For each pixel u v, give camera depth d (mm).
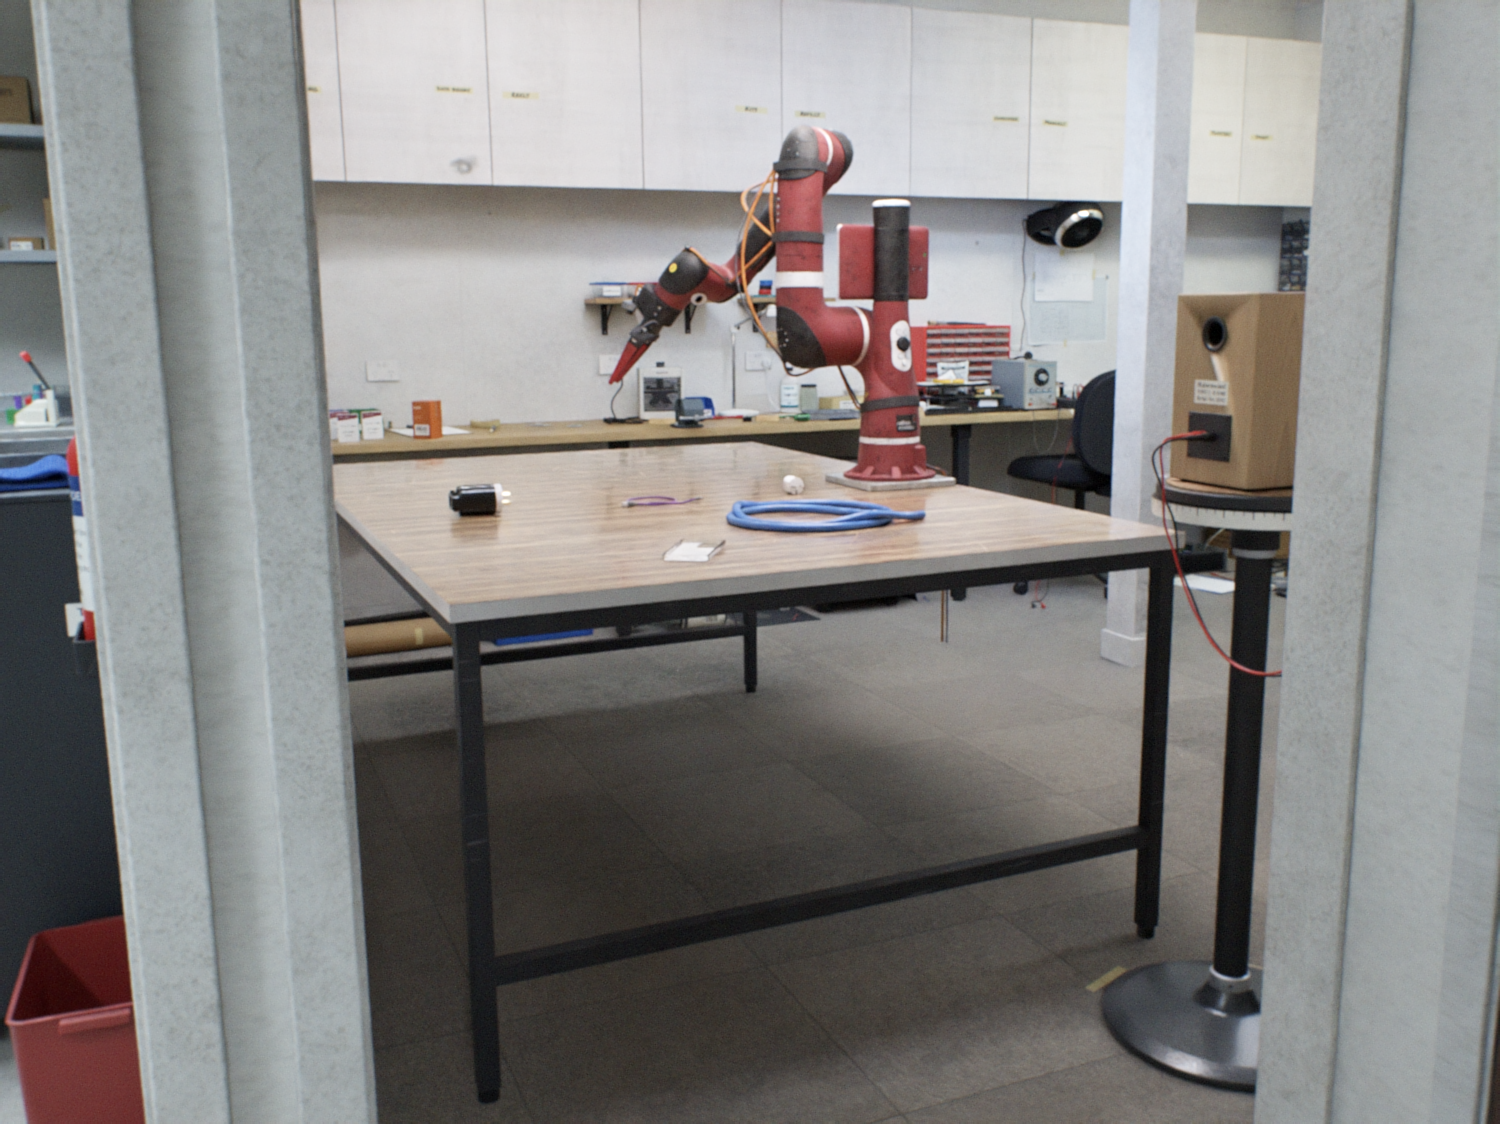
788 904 2189
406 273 4873
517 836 3050
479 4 4558
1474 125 1327
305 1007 1083
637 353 3248
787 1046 2173
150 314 957
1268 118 5940
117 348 952
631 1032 2219
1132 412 4318
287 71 966
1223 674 4323
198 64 955
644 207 5180
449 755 3611
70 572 2099
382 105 4489
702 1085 2066
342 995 1094
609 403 5253
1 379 4424
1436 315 1385
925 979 2384
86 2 910
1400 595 1455
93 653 1578
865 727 3815
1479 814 1370
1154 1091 2038
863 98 5166
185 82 954
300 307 995
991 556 2227
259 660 1038
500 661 3818
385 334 4879
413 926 2609
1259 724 2105
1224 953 2177
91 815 2170
